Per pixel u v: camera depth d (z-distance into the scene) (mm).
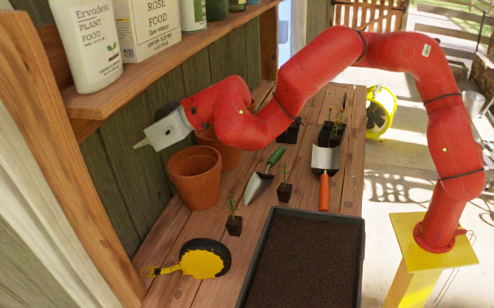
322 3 4038
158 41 596
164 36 611
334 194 1004
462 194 632
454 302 1623
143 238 849
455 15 4375
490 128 3322
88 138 591
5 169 401
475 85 4426
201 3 708
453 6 12433
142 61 562
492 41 4435
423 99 651
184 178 818
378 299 1658
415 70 586
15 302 923
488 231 2065
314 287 683
